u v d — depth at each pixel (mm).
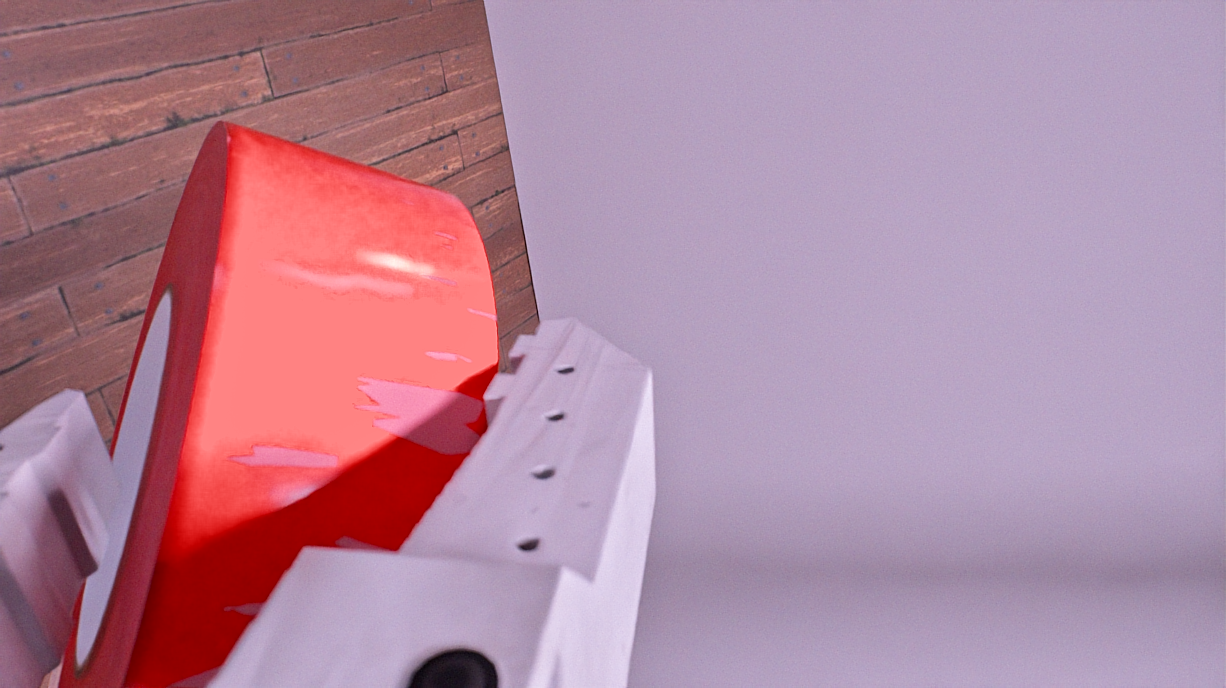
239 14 331
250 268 94
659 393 485
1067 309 358
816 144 382
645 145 425
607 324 484
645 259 453
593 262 471
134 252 310
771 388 447
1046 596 417
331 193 109
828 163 383
